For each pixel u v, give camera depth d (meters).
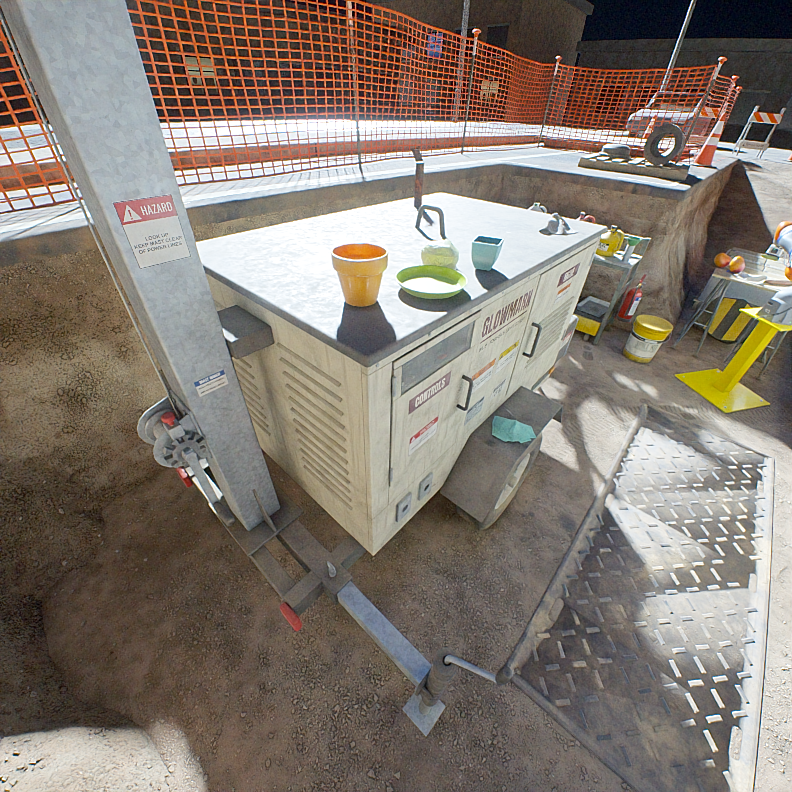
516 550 1.883
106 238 0.719
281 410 1.274
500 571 1.794
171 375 0.925
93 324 1.915
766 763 1.230
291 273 1.077
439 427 1.230
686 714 1.349
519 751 1.270
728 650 1.522
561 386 3.018
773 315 2.494
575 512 2.071
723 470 2.337
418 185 1.770
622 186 3.615
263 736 1.282
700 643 1.545
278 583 1.256
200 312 0.861
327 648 1.514
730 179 7.276
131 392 2.085
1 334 1.658
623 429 2.630
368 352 0.748
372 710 1.355
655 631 1.582
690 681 1.433
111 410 2.025
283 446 1.461
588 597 1.699
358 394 0.849
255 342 0.990
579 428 2.625
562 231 1.517
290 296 0.950
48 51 0.499
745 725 1.317
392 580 1.746
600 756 1.253
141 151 0.639
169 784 1.158
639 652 1.519
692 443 2.527
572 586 1.739
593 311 3.460
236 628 1.558
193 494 2.088
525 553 1.872
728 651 1.519
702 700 1.383
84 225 1.755
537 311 1.462
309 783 1.190
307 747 1.264
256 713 1.333
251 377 1.312
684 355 3.479
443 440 1.330
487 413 1.599
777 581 1.766
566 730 1.316
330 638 1.544
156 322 0.796
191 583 1.699
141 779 1.129
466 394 1.291
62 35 0.501
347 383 0.861
